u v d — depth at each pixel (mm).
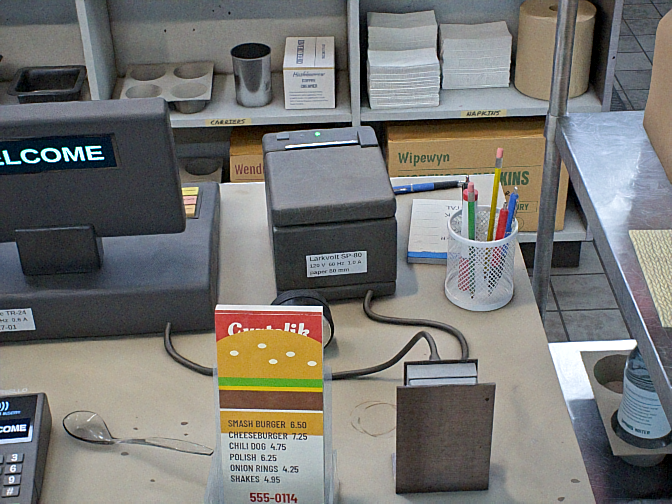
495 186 1292
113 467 1108
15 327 1258
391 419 1156
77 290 1242
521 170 2770
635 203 1309
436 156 2742
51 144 1135
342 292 1314
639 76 3932
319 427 1003
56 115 1116
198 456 1118
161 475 1097
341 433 1141
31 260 1251
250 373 989
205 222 1367
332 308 1318
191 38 2795
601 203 1311
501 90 2738
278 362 984
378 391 1193
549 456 1107
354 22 2520
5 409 1113
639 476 1489
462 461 1047
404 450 1037
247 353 983
